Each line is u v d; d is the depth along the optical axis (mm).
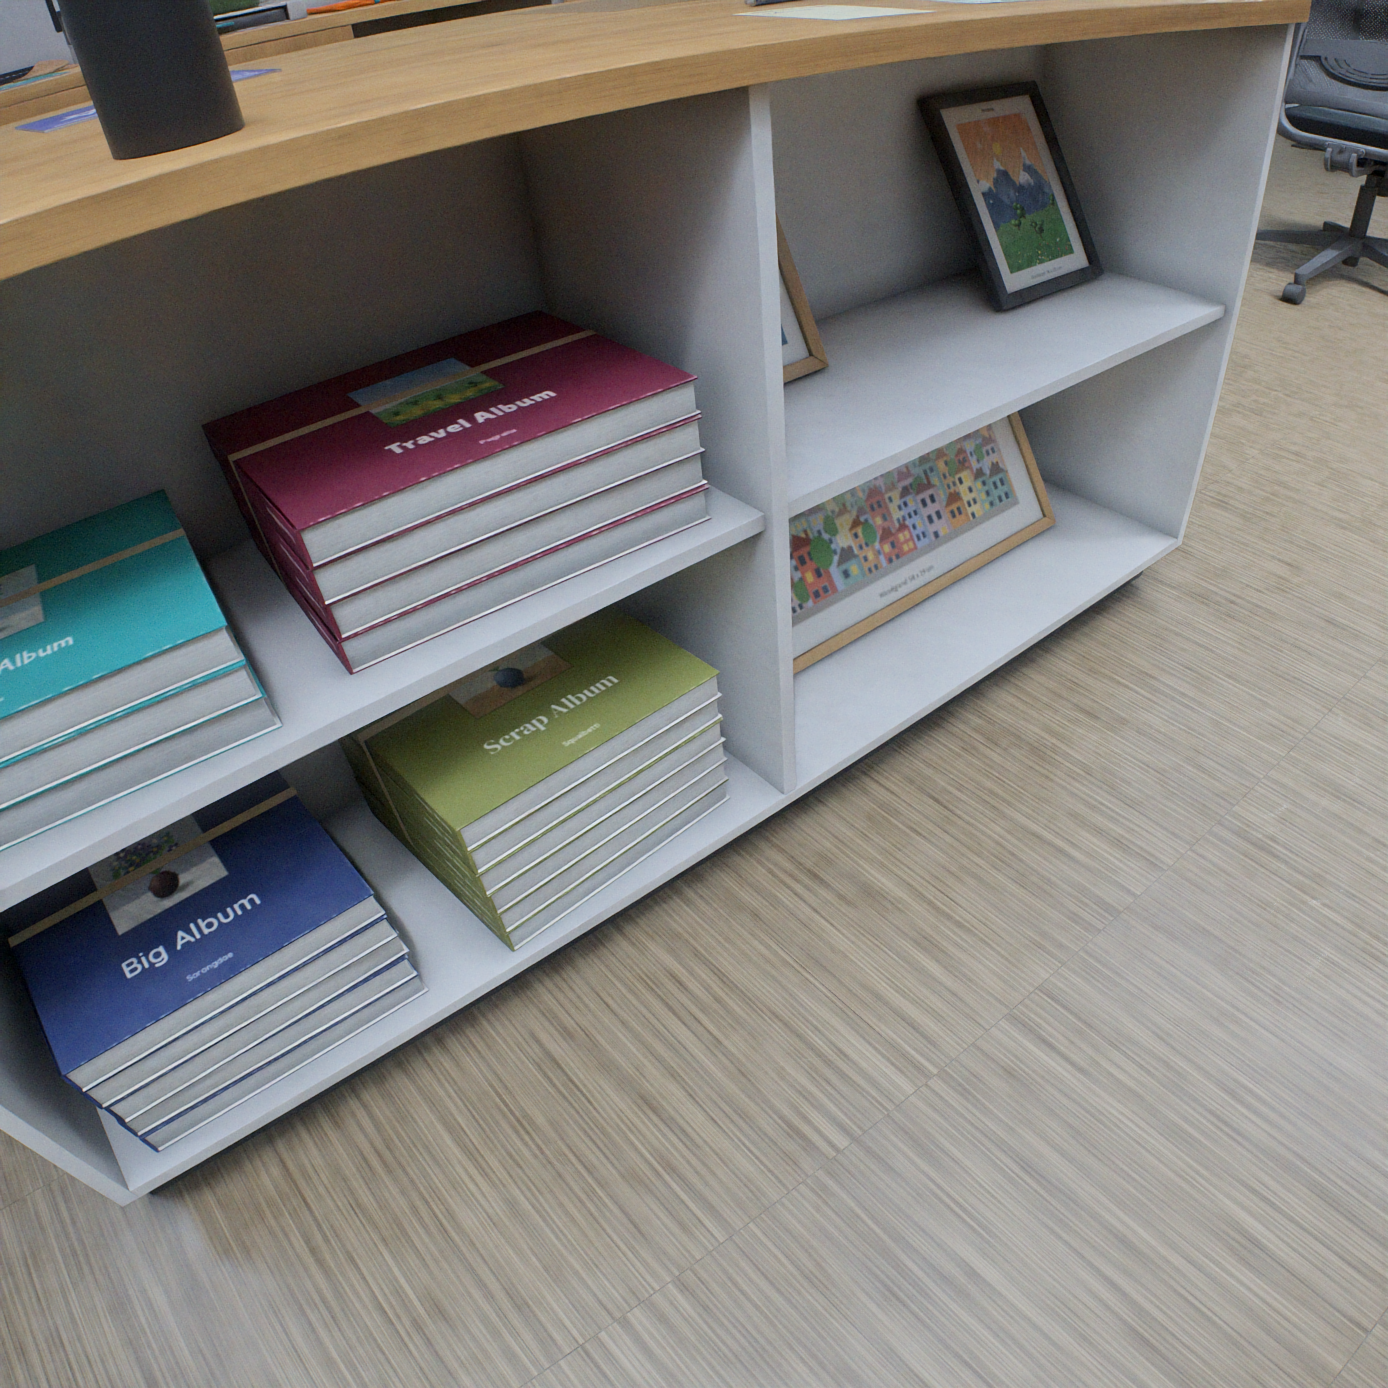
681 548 836
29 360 711
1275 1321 734
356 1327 804
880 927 1103
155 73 447
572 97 531
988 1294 790
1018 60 1166
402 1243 865
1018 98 1178
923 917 1107
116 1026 755
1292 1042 936
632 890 1042
